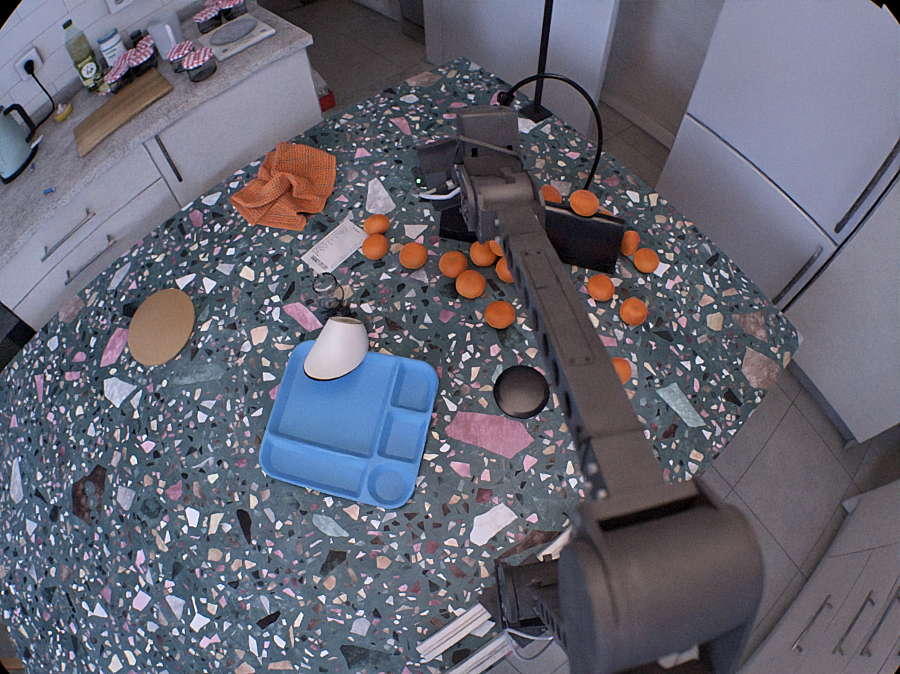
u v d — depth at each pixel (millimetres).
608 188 1052
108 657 623
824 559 1259
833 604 927
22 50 800
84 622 649
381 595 714
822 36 682
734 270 959
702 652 212
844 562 1047
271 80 1118
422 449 794
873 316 1066
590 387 280
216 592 706
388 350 893
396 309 927
